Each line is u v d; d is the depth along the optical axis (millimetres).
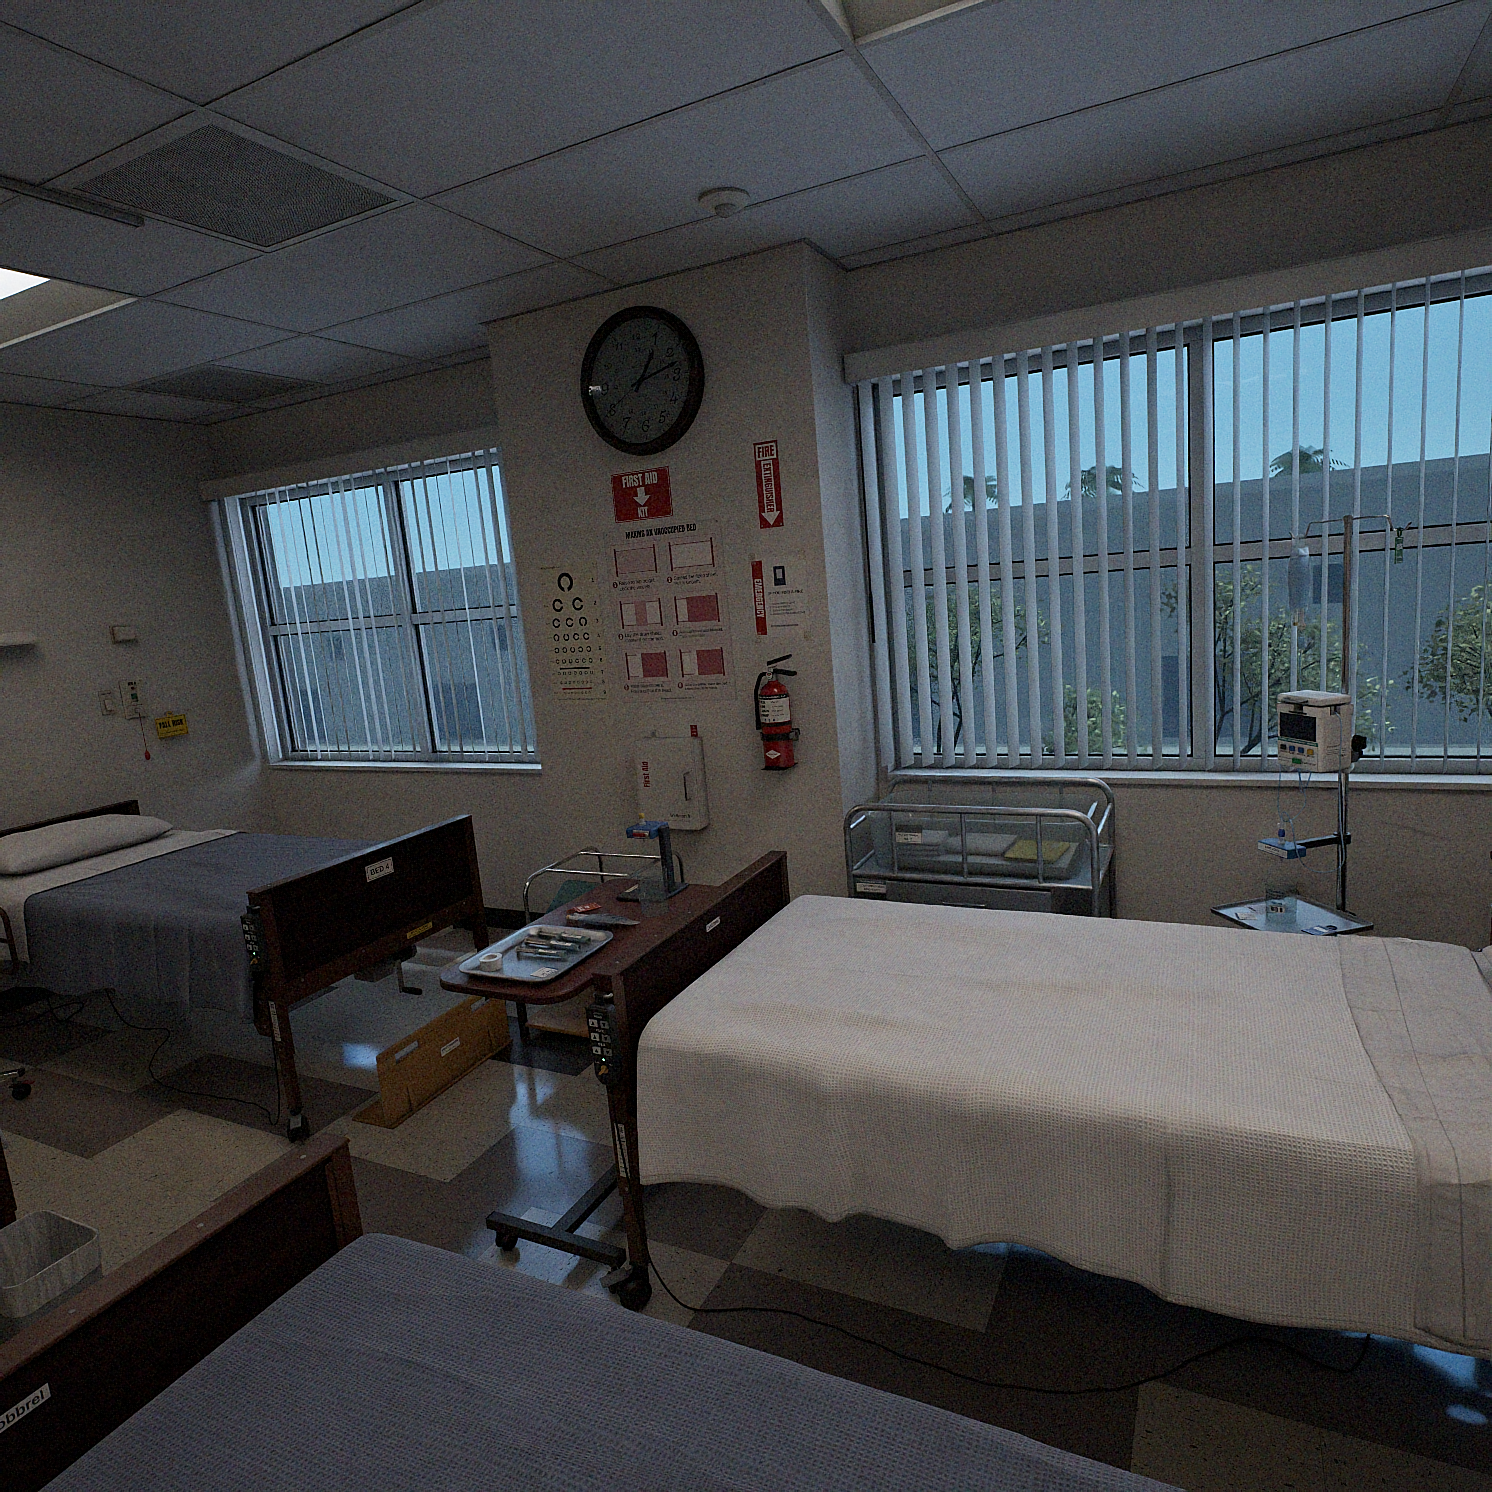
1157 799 3274
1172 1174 1558
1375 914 3044
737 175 2530
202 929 3004
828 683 3308
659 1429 1030
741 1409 1047
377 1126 3020
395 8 1707
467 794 4714
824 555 3228
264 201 2447
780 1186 1898
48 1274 2013
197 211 2472
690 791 3533
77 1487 1025
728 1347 1133
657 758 3572
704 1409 1051
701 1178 2010
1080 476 3176
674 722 3621
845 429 3402
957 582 3351
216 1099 3283
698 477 3384
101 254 2688
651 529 3507
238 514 4965
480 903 3690
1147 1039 1802
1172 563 3209
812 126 2291
